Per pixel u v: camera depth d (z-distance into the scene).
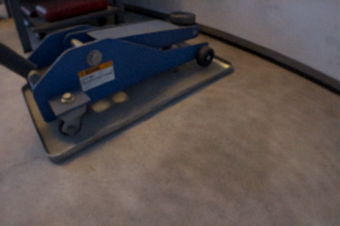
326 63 0.474
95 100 0.386
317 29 0.455
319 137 0.361
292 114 0.415
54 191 0.263
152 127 0.375
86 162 0.308
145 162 0.314
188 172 0.302
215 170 0.305
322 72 0.493
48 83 0.301
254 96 0.463
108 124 0.373
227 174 0.300
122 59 0.382
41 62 0.382
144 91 0.458
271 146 0.344
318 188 0.272
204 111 0.415
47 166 0.295
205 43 0.537
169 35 0.458
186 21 0.492
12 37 0.806
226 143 0.349
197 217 0.247
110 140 0.347
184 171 0.304
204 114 0.407
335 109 0.436
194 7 0.739
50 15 0.586
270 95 0.469
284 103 0.446
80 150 0.320
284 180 0.288
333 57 0.453
